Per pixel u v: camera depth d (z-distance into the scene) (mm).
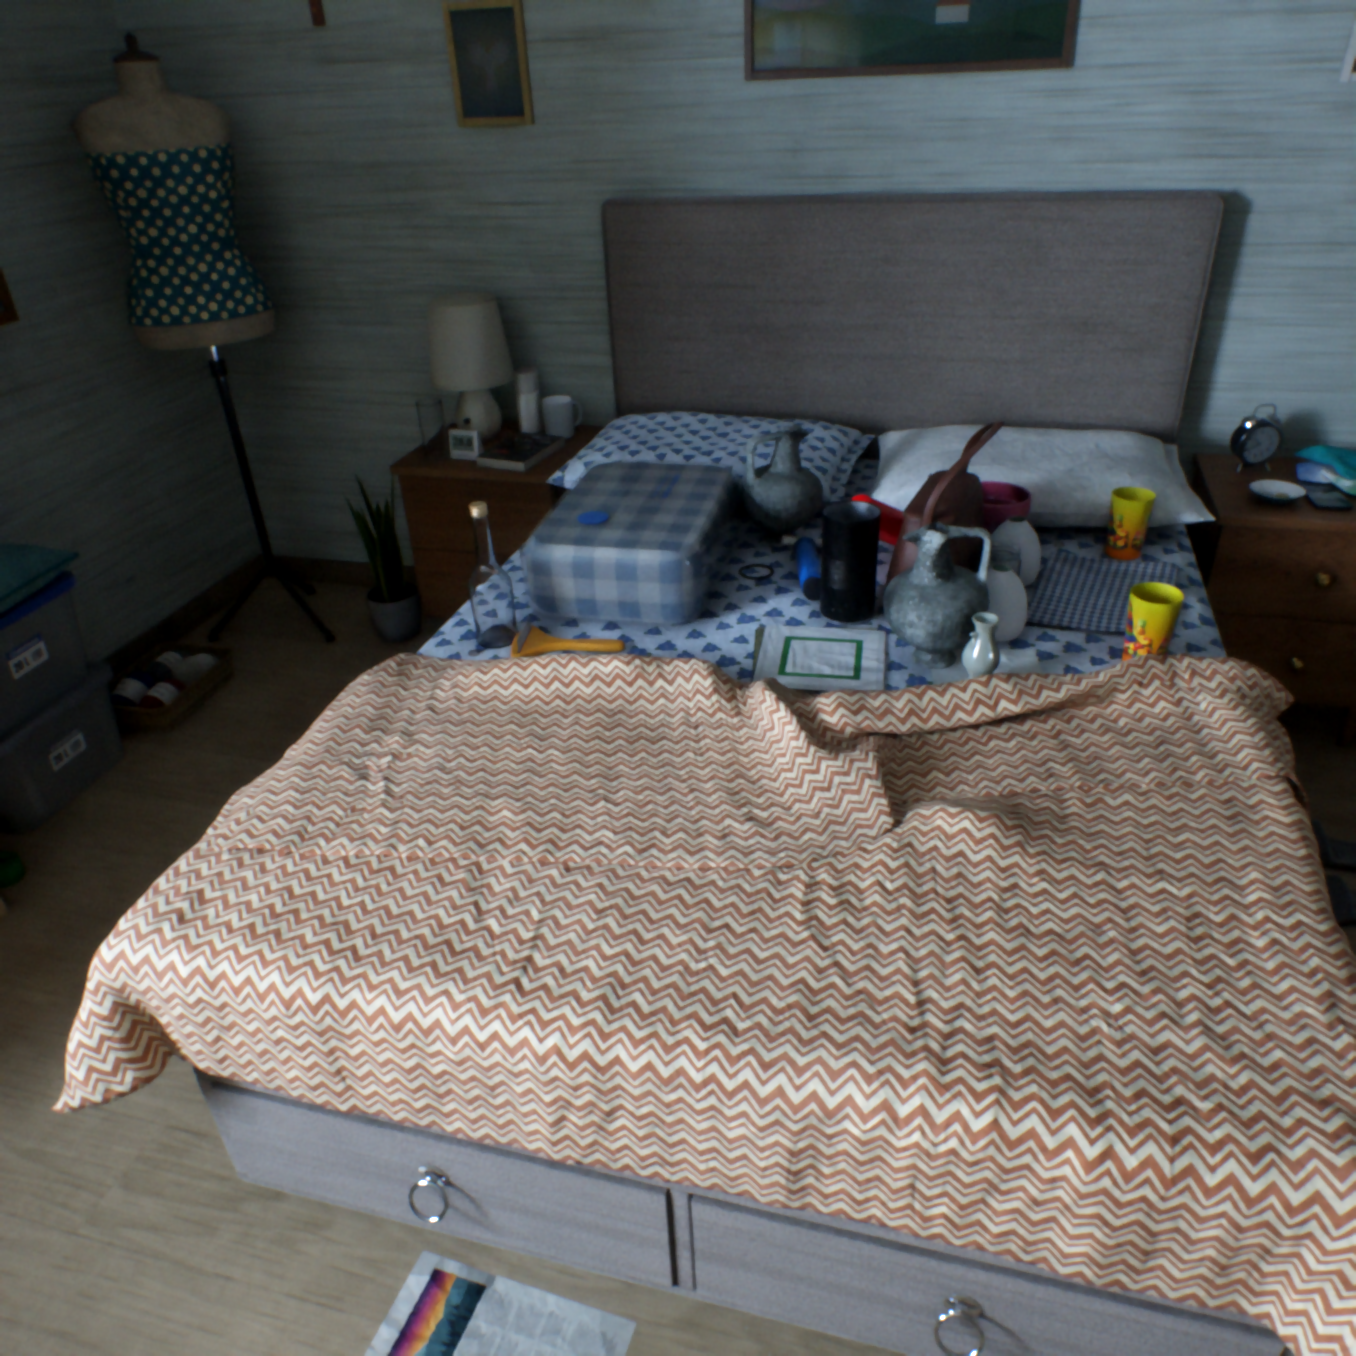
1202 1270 1023
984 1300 1197
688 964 1204
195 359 3127
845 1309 1283
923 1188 1079
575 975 1194
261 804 1486
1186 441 2545
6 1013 1932
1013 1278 1163
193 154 2491
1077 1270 1068
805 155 2451
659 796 1465
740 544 2218
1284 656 2331
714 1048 1097
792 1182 1133
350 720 1657
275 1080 1312
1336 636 2277
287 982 1214
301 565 3466
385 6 2532
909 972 1177
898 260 2425
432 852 1382
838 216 2415
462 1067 1188
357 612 3281
